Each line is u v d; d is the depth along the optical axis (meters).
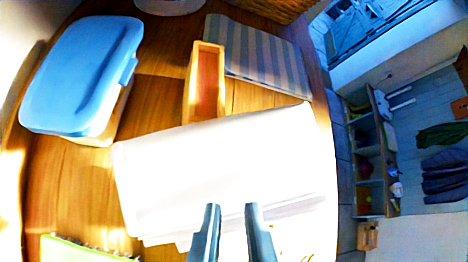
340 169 1.762
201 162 0.169
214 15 0.311
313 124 0.196
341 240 1.626
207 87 0.206
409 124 1.417
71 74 0.112
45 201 0.159
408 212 1.380
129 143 0.152
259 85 0.340
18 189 0.122
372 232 1.781
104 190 0.206
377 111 1.547
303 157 0.192
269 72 0.350
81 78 0.117
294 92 0.369
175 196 0.161
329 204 0.203
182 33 0.290
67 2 0.105
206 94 0.204
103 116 0.134
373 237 1.722
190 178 0.167
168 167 0.162
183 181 0.166
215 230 0.100
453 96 0.850
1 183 0.085
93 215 0.194
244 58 0.331
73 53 0.112
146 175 0.157
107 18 0.127
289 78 0.373
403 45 1.009
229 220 0.191
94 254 0.158
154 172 0.159
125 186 0.150
